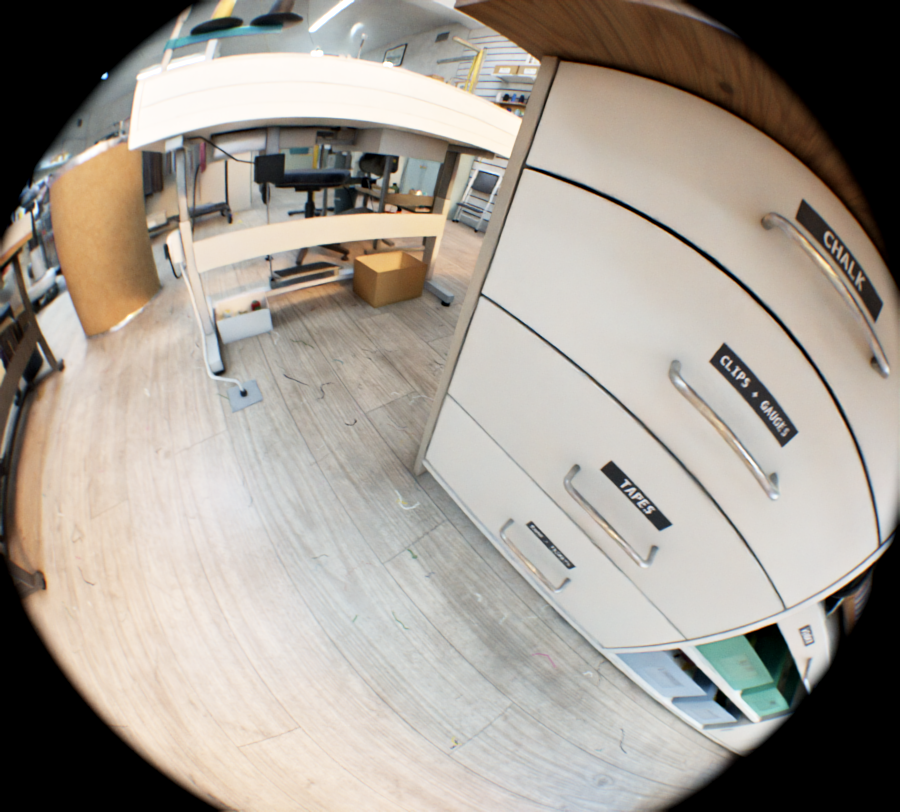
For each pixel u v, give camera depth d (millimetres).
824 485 76
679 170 116
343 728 253
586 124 146
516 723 305
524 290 279
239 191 1889
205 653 263
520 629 467
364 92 381
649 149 123
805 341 85
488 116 599
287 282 1064
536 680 382
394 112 466
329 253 1480
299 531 517
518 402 347
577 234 210
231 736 141
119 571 266
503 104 1672
